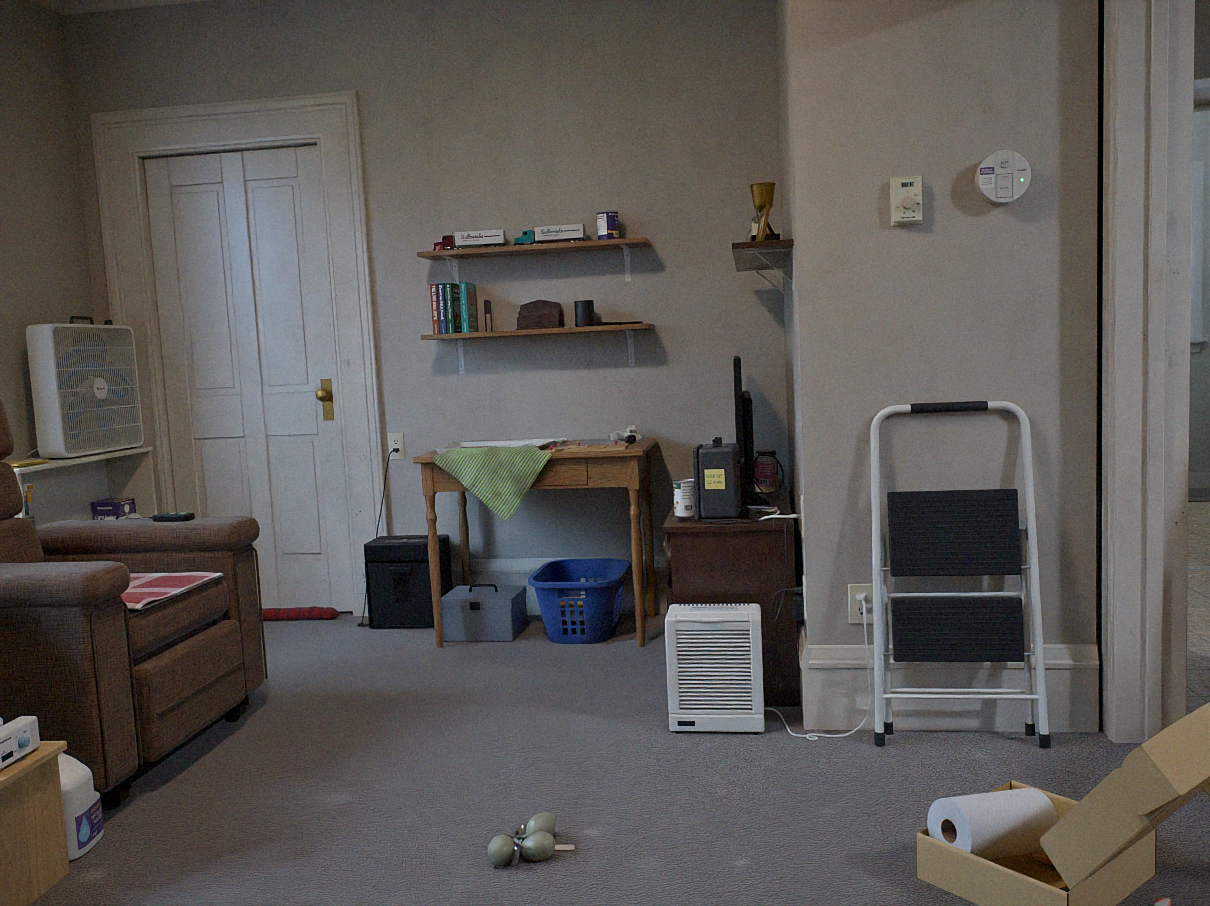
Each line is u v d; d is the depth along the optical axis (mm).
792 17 2663
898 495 2705
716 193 3966
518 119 4049
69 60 4303
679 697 2843
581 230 3943
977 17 2596
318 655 3803
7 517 3026
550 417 4162
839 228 2703
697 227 3991
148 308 4358
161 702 2626
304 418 4354
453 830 2338
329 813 2458
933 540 2688
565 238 3961
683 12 3911
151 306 4363
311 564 4423
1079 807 1756
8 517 3032
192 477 4461
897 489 2755
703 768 2614
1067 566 2711
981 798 2012
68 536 3108
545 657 3639
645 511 4060
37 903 2106
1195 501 6183
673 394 4077
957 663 2757
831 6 2645
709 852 2179
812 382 2757
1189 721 1765
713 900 1990
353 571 4346
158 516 3126
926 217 2667
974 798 2009
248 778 2692
